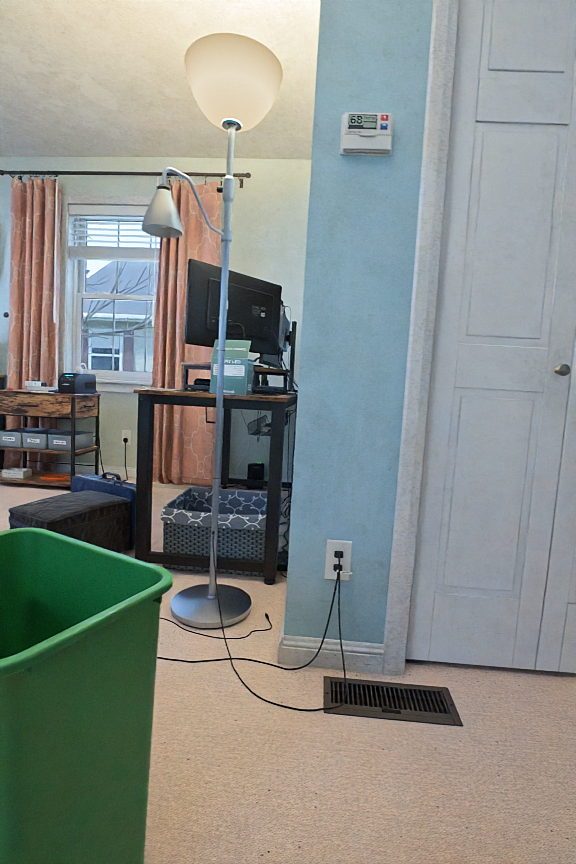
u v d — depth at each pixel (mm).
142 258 3337
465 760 952
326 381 1188
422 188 1112
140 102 2599
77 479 2174
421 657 1281
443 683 1210
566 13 1098
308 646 1248
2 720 457
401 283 1151
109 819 610
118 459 3488
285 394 2089
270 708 1081
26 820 490
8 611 811
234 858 725
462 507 1234
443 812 827
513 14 1108
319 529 1227
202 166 3234
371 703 1138
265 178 3208
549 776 917
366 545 1221
